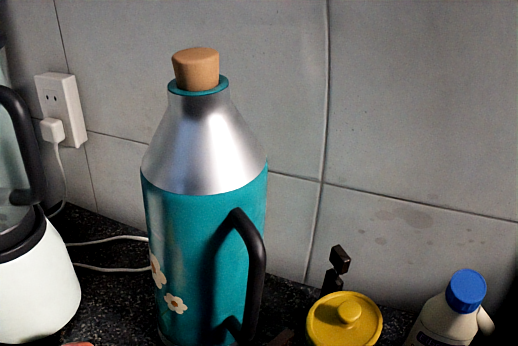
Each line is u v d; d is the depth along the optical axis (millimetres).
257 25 428
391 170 364
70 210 781
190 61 333
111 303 549
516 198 242
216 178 333
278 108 448
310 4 374
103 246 668
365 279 425
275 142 467
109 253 649
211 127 338
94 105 671
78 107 689
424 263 352
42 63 720
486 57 245
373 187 387
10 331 482
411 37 304
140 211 695
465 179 293
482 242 284
